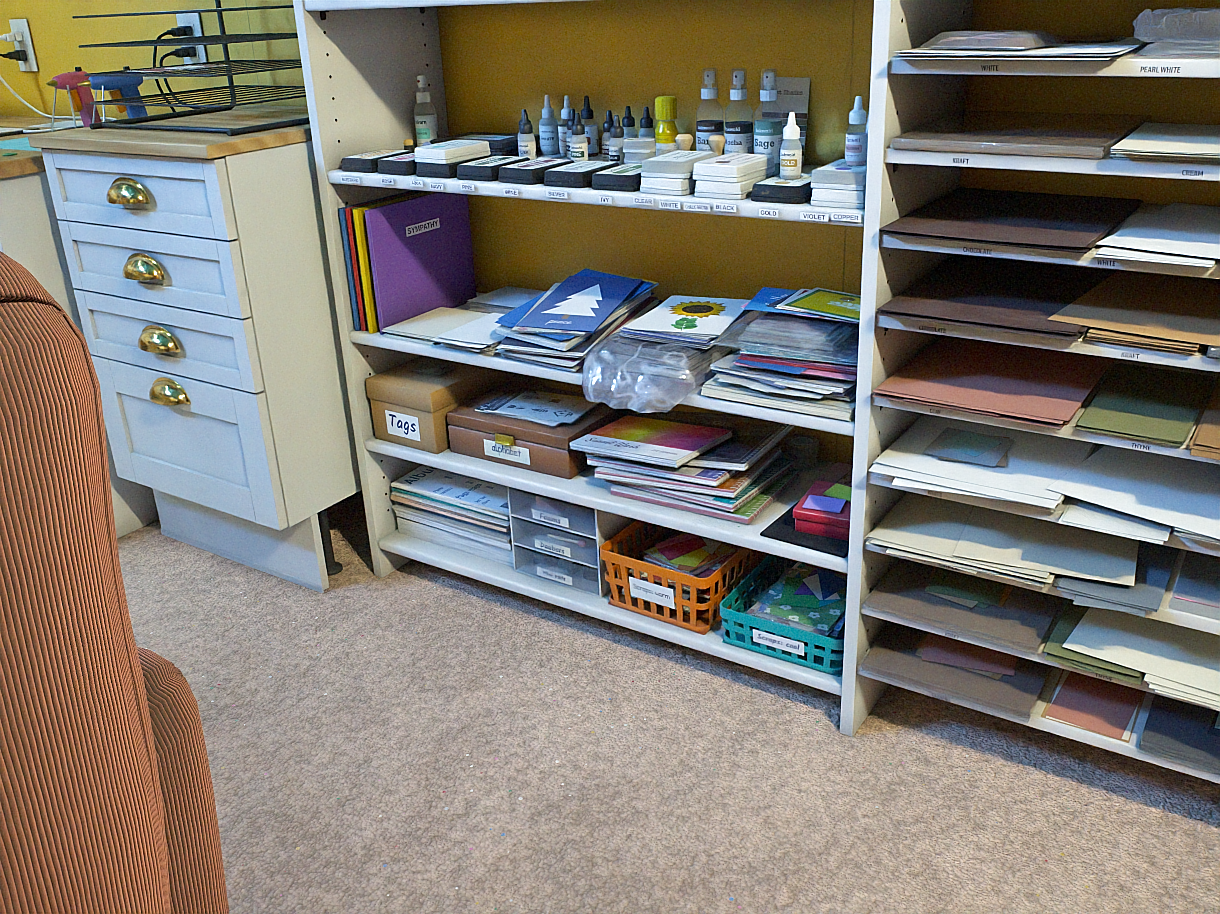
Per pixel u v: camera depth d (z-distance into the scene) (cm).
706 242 169.8
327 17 163.8
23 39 248.7
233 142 159.9
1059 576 127.4
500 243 192.8
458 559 186.5
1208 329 113.1
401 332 173.7
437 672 168.8
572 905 124.8
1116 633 131.8
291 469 181.5
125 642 47.4
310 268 177.1
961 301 126.8
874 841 132.1
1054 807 136.1
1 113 265.8
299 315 176.9
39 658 38.5
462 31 181.4
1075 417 121.4
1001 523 138.5
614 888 126.9
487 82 182.2
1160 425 117.3
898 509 143.7
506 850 133.3
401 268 177.5
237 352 171.4
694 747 149.8
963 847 130.6
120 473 204.7
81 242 186.5
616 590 168.4
